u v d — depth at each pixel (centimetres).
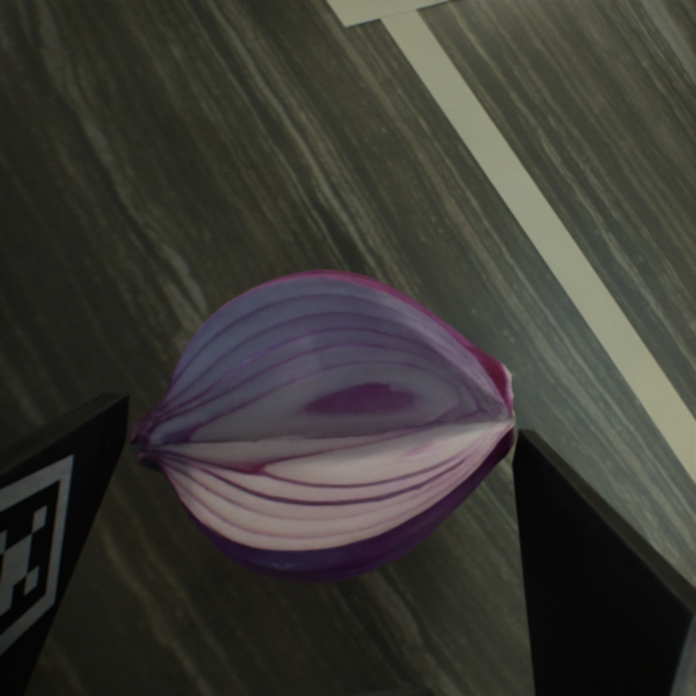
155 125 15.2
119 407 9.2
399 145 18.0
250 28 17.1
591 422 17.9
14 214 13.4
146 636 12.2
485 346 17.2
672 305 20.5
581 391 18.1
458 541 15.3
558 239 19.4
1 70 14.2
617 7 24.0
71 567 8.2
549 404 17.5
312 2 18.2
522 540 11.7
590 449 17.6
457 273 17.5
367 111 17.9
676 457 18.8
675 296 20.7
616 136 21.8
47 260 13.4
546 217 19.4
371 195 17.1
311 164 16.7
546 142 20.4
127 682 11.9
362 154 17.4
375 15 19.0
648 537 17.6
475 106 19.6
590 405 18.1
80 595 12.0
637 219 21.0
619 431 18.2
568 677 8.9
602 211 20.5
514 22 21.4
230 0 17.1
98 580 12.1
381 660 13.8
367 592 14.1
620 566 7.9
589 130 21.4
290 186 16.2
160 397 13.5
